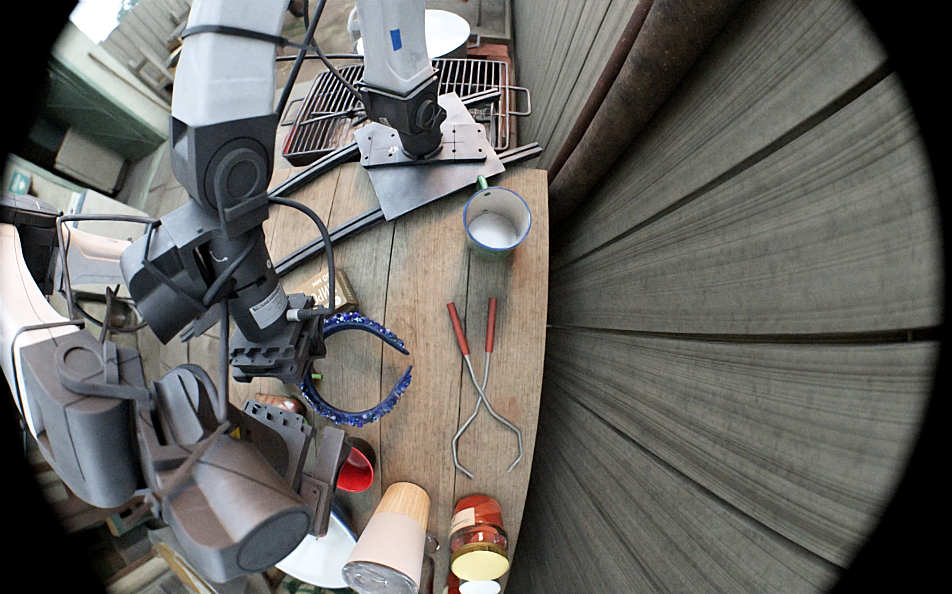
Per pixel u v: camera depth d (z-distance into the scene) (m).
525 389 0.368
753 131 0.096
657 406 0.202
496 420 0.361
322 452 0.179
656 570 0.105
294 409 0.328
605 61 0.295
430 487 0.344
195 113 0.067
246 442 0.094
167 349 1.070
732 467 0.094
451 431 0.358
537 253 0.395
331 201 0.405
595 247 0.387
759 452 0.077
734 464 0.093
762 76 0.069
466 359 0.362
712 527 0.083
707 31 0.086
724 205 0.139
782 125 0.069
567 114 0.496
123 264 0.069
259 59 0.082
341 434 0.193
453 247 0.395
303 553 0.275
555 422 0.474
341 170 0.413
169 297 0.097
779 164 0.080
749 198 0.113
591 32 0.316
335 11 1.502
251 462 0.079
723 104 0.116
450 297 0.385
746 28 0.059
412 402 0.364
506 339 0.378
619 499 0.212
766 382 0.090
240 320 0.169
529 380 0.370
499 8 1.227
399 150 0.378
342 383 0.366
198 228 0.108
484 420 0.361
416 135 0.290
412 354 0.374
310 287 0.338
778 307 0.090
